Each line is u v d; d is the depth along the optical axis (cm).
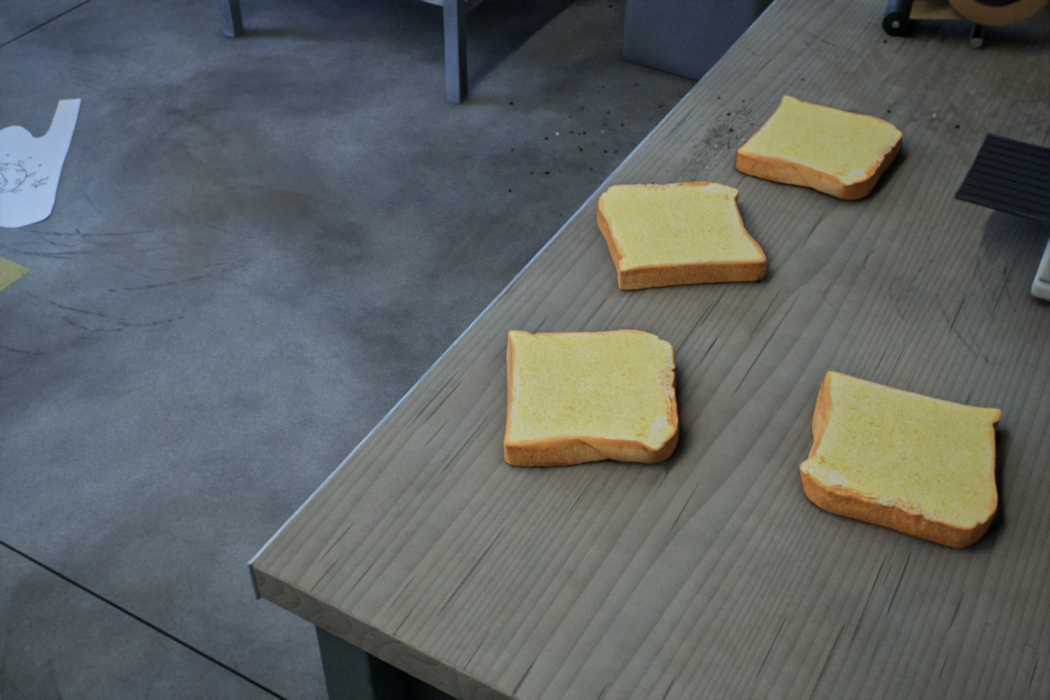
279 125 285.3
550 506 80.4
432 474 82.6
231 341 225.7
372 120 287.0
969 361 91.5
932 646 72.0
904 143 115.3
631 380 86.9
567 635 72.6
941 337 93.6
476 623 73.3
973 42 129.4
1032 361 91.5
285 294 236.5
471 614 73.8
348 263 244.1
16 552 188.7
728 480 82.2
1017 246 102.7
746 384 89.5
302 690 168.8
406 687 86.2
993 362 91.4
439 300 235.0
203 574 184.2
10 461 202.3
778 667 70.9
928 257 101.5
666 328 94.4
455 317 231.1
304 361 221.4
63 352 223.4
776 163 109.3
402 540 78.2
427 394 88.7
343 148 277.5
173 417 210.3
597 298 97.3
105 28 323.8
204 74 304.3
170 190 264.3
